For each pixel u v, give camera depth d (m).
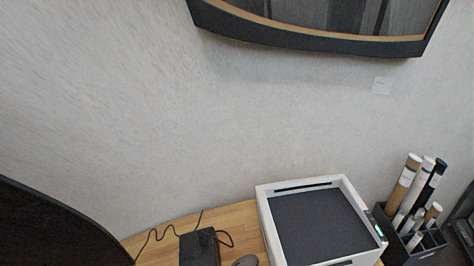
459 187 1.426
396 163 1.049
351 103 0.657
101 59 0.407
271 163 0.858
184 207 0.884
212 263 0.671
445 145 0.948
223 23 0.370
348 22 0.426
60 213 0.363
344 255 0.607
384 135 0.848
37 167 0.530
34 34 0.396
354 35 0.444
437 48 0.564
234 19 0.370
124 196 0.652
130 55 0.405
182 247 0.693
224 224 0.877
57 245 0.417
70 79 0.424
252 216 0.908
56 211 0.359
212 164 0.753
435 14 0.483
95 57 0.406
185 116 0.511
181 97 0.464
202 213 0.903
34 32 0.395
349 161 0.970
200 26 0.367
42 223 0.374
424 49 0.513
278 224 0.664
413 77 0.595
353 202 0.721
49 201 0.345
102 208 0.653
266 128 0.693
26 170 0.535
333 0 0.401
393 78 0.577
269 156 0.822
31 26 0.392
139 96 0.443
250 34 0.385
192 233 0.726
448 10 0.521
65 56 0.407
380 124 0.781
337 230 0.661
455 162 1.111
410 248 1.167
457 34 0.564
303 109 0.653
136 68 0.415
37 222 0.371
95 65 0.412
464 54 0.610
